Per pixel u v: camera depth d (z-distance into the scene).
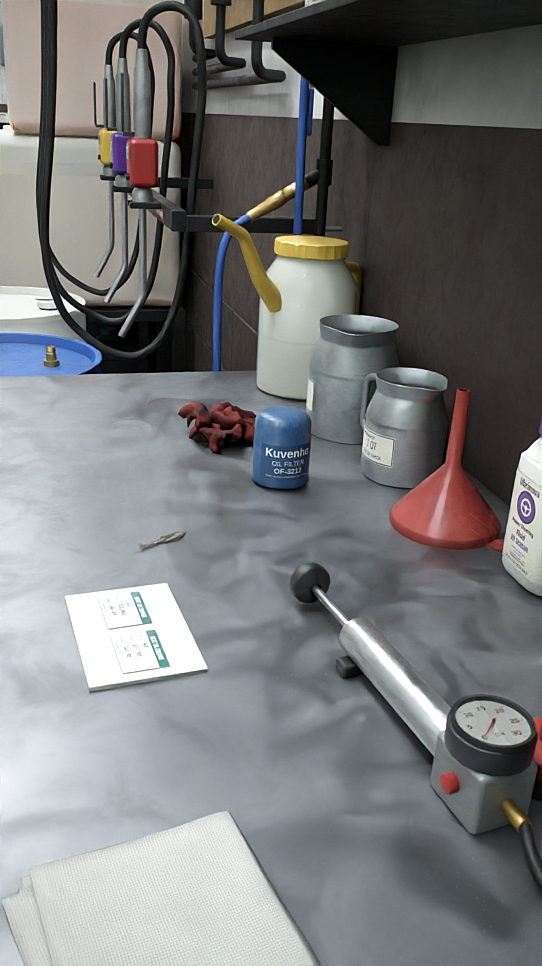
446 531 0.967
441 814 0.593
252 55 1.759
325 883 0.534
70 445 1.206
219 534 0.973
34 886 0.515
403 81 1.316
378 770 0.630
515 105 1.019
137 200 1.804
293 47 1.289
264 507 1.046
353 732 0.668
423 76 1.249
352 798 0.603
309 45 1.294
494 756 0.551
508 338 1.064
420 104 1.264
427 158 1.252
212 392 1.469
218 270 1.584
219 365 1.661
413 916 0.515
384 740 0.661
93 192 2.811
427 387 1.155
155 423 1.308
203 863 0.537
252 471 1.118
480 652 0.779
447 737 0.578
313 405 1.279
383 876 0.541
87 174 2.785
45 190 1.745
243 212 2.351
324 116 1.523
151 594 0.837
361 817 0.587
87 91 2.689
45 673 0.719
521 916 0.519
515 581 0.905
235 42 2.332
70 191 2.792
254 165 2.209
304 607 0.836
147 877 0.525
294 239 1.418
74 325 1.864
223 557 0.923
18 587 0.845
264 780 0.615
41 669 0.723
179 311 3.017
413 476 1.114
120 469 1.134
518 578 0.894
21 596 0.829
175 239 2.941
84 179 2.788
